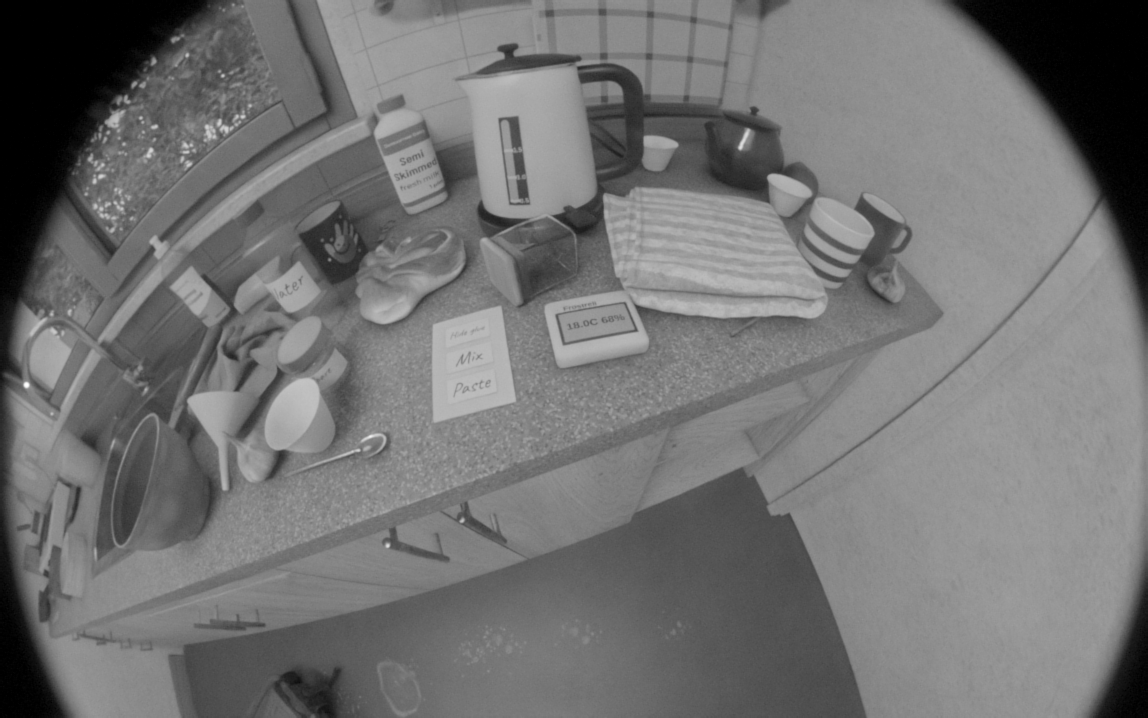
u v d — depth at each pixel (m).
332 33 0.178
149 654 0.637
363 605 0.848
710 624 0.992
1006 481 0.315
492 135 0.275
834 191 0.446
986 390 0.332
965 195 0.208
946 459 0.457
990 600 0.345
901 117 0.224
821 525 0.942
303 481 0.277
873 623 0.743
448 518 0.444
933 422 0.451
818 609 0.970
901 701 0.596
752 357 0.306
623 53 0.333
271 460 0.266
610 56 0.336
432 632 1.015
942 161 0.211
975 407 0.364
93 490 0.295
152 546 0.178
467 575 0.882
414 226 0.438
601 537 1.128
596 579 1.074
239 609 0.514
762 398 0.724
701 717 0.867
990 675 0.303
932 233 0.301
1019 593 0.271
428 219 0.443
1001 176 0.131
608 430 0.282
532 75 0.214
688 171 0.476
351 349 0.339
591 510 0.685
